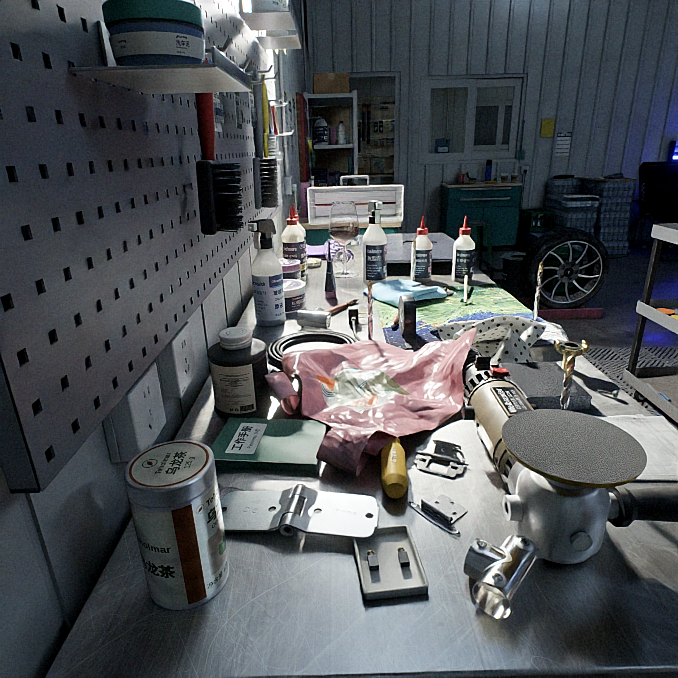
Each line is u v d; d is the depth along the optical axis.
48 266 0.360
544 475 0.416
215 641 0.409
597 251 3.660
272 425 0.704
